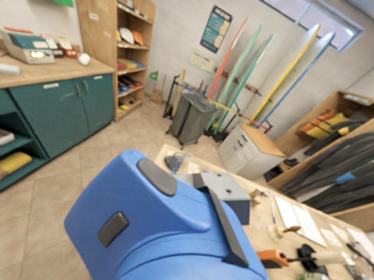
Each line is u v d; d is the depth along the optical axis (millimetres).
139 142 1942
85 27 1300
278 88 2342
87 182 1263
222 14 2085
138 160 74
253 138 1940
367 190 1262
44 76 871
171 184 74
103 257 63
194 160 830
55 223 972
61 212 1030
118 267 58
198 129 2073
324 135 2159
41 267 808
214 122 3374
